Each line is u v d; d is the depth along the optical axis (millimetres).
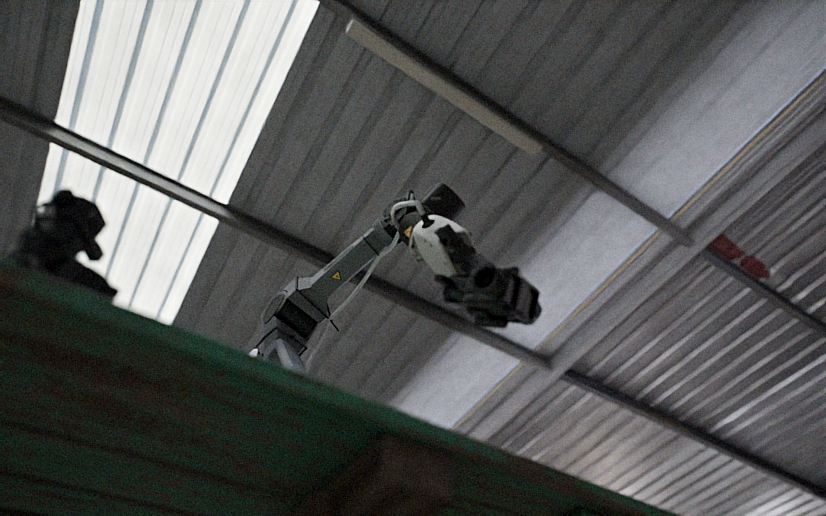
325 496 422
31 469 448
